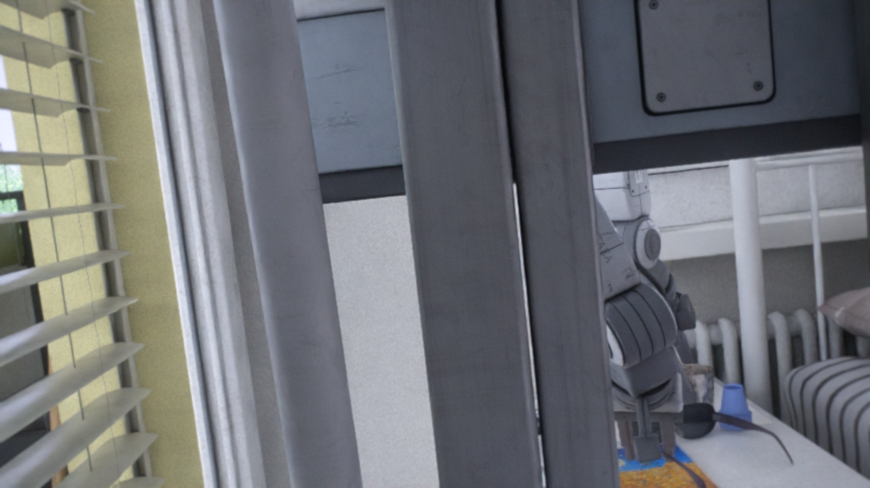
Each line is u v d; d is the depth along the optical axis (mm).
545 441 420
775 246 1232
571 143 401
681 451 952
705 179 1305
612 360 738
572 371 414
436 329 405
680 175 1303
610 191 907
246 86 306
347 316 1254
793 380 1150
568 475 420
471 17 386
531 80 399
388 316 1256
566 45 396
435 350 406
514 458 408
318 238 324
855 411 999
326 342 329
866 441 967
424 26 389
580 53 397
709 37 457
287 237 316
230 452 1096
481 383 406
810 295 1400
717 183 1306
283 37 307
